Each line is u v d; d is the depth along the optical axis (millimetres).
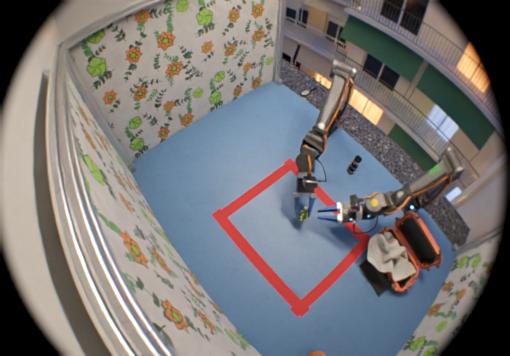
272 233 829
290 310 688
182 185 927
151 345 113
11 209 150
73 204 161
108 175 466
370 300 684
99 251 145
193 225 843
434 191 658
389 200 674
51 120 220
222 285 735
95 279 137
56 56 346
